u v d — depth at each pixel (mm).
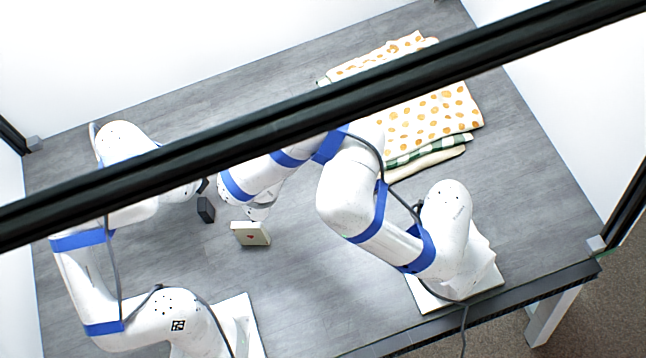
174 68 1507
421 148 1352
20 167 1514
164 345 1259
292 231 1337
